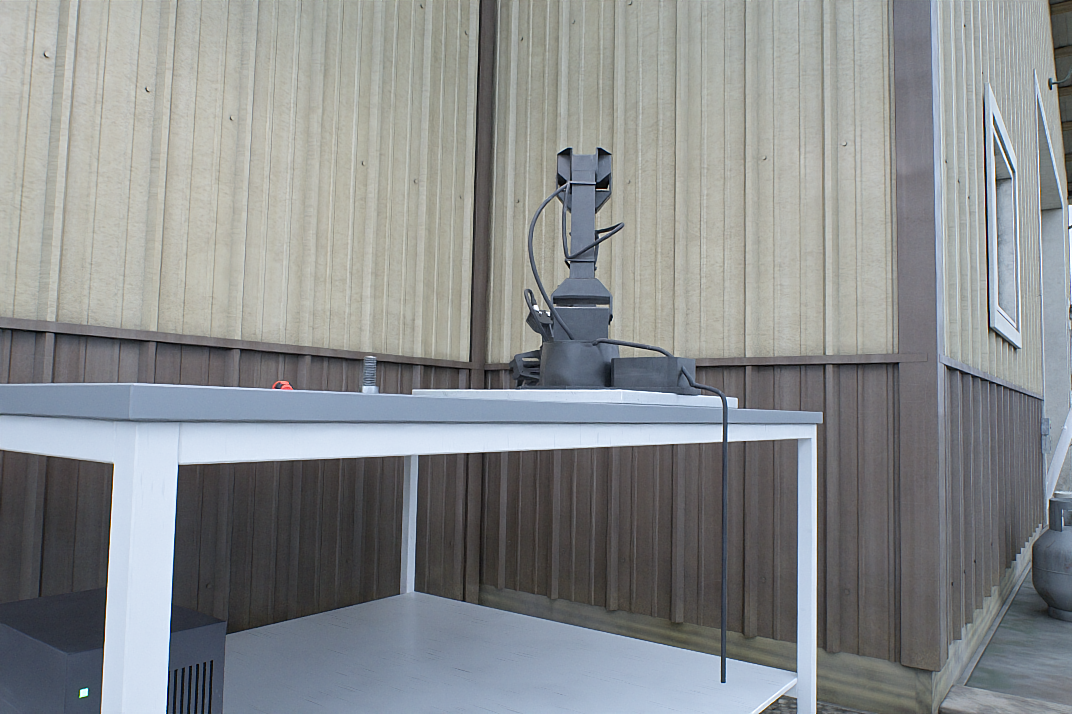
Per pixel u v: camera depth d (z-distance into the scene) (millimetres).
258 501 2125
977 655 2544
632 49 2613
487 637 1857
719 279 2373
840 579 2106
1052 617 3052
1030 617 3050
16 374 1658
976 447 2626
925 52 2050
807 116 2248
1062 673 2369
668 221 2489
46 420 595
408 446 707
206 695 1036
